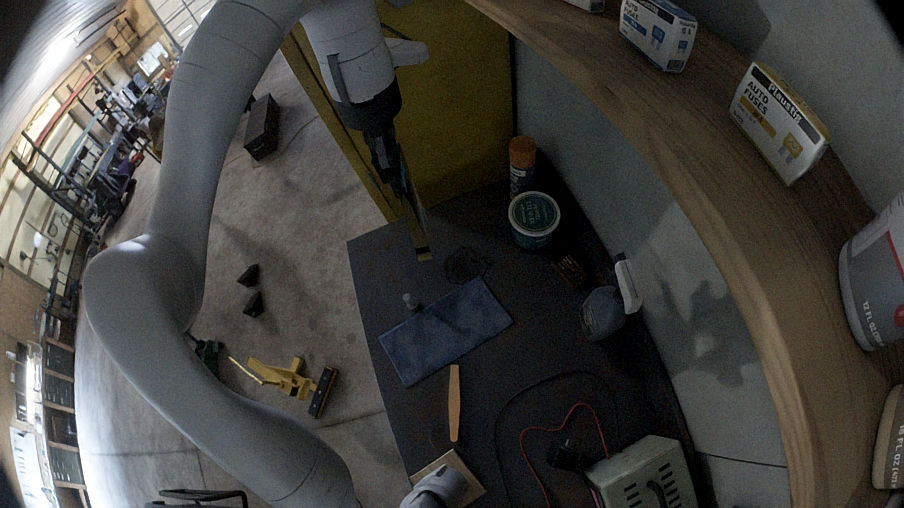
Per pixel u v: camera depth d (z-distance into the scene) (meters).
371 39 0.219
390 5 0.451
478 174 1.036
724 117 0.121
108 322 0.104
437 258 0.812
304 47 0.463
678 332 0.464
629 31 0.148
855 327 0.058
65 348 2.085
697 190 0.108
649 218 0.454
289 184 2.318
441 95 0.706
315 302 1.842
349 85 0.249
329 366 1.631
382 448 1.453
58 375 1.704
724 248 0.102
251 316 1.842
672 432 0.514
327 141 2.448
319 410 1.548
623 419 0.591
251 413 0.182
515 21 0.187
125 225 3.034
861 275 0.054
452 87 0.693
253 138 2.336
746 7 0.112
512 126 0.879
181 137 0.136
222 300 1.987
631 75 0.140
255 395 1.655
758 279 0.087
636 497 0.396
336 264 1.924
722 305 0.332
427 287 0.785
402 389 0.695
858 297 0.056
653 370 0.556
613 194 0.540
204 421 0.151
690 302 0.409
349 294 1.826
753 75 0.087
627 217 0.522
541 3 0.193
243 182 2.489
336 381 1.629
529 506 0.549
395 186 0.416
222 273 2.091
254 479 0.174
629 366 0.634
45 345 1.535
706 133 0.117
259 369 1.344
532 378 0.663
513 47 0.637
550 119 0.657
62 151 2.313
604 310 0.544
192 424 0.146
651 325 0.558
